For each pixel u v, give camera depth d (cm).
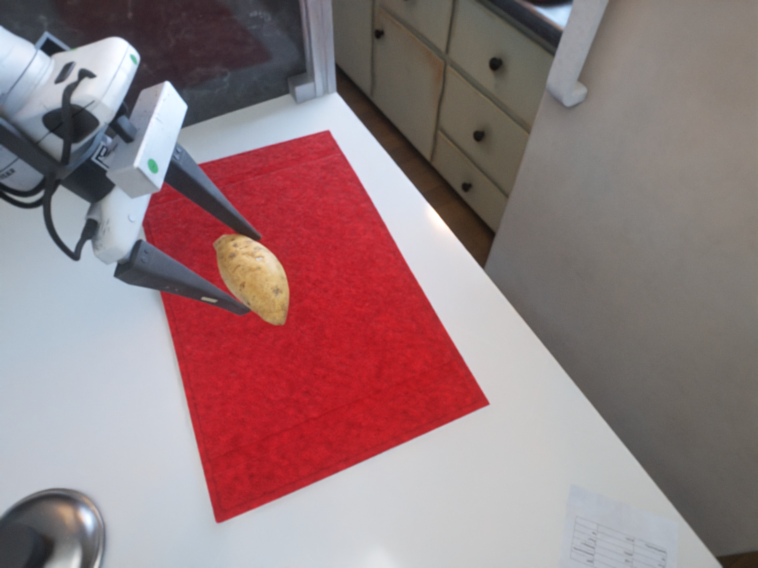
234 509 50.9
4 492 52.1
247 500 51.4
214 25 75.4
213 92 83.8
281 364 60.2
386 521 50.5
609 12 64.6
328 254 69.7
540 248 99.7
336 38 192.1
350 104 202.5
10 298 66.2
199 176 44.0
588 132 76.4
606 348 94.1
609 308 88.8
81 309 65.2
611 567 47.8
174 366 60.5
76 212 75.1
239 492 51.8
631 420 96.1
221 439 55.0
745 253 61.8
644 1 59.8
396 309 64.5
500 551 48.9
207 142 84.0
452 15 126.5
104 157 34.3
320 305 64.9
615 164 74.3
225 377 59.2
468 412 56.7
